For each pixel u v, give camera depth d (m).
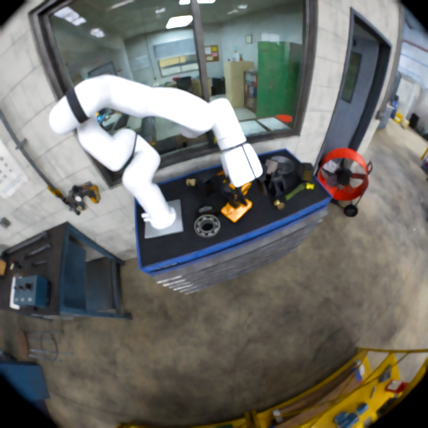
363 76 0.886
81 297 0.790
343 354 0.728
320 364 0.743
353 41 0.696
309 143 1.150
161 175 0.952
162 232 0.669
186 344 1.059
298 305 1.175
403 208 1.536
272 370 0.822
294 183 0.792
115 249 1.389
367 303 0.974
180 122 0.303
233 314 1.216
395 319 0.696
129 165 0.474
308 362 0.794
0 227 0.570
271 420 0.399
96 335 1.039
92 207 0.920
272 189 0.745
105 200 0.925
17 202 0.576
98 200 0.776
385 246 1.288
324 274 1.306
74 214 0.893
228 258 0.651
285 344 0.965
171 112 0.288
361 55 0.736
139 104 0.298
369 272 1.173
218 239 0.645
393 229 1.387
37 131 0.425
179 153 0.951
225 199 0.768
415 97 2.755
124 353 0.958
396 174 2.029
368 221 1.560
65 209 0.828
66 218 0.884
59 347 0.815
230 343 1.046
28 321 0.885
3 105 0.211
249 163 0.423
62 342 0.875
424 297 0.605
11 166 0.422
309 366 0.763
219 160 1.015
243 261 0.793
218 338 1.085
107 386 0.657
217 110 0.359
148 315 1.235
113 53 2.946
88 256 1.331
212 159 0.991
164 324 1.183
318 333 0.956
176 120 0.299
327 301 1.130
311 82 0.719
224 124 0.373
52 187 0.627
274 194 0.740
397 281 0.963
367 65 0.755
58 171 0.632
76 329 1.036
